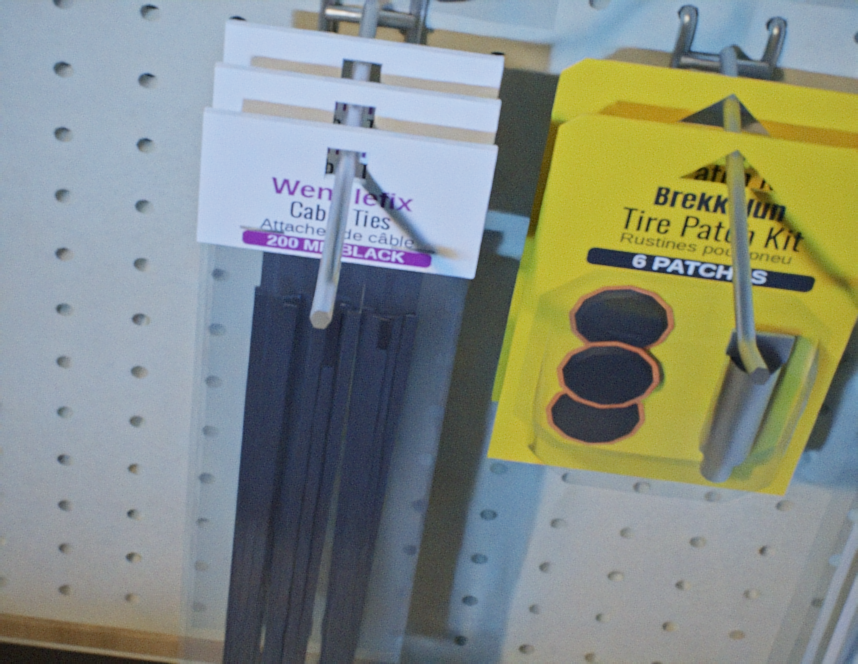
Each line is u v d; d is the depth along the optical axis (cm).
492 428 71.6
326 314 47.5
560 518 75.5
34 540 77.7
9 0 60.4
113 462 74.3
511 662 80.8
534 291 59.8
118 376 71.1
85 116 63.2
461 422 71.5
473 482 73.6
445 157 53.3
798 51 59.6
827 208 56.4
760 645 79.0
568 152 55.7
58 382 71.6
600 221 57.5
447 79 56.5
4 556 78.5
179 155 64.0
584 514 74.4
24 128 63.7
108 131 63.6
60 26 60.9
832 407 69.7
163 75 61.9
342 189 52.3
